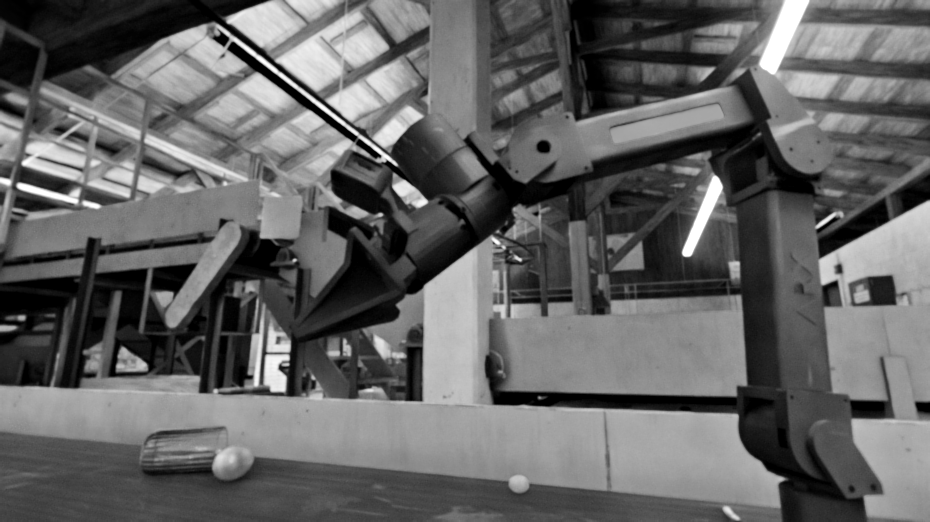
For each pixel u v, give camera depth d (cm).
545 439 63.8
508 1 552.2
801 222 41.9
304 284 183.8
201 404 87.5
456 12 168.7
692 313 132.1
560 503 53.5
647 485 58.2
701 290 1129.1
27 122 265.0
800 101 617.4
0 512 50.8
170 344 260.2
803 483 39.1
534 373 144.8
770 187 41.9
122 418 94.4
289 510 51.3
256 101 578.4
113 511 51.0
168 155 345.2
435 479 64.0
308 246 188.2
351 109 646.1
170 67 498.0
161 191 668.6
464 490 58.7
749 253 44.0
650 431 59.3
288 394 172.5
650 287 1172.8
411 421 71.5
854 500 36.5
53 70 293.0
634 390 133.5
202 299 185.2
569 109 526.0
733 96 43.8
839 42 514.9
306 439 77.6
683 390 129.0
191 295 184.4
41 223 249.9
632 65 671.0
